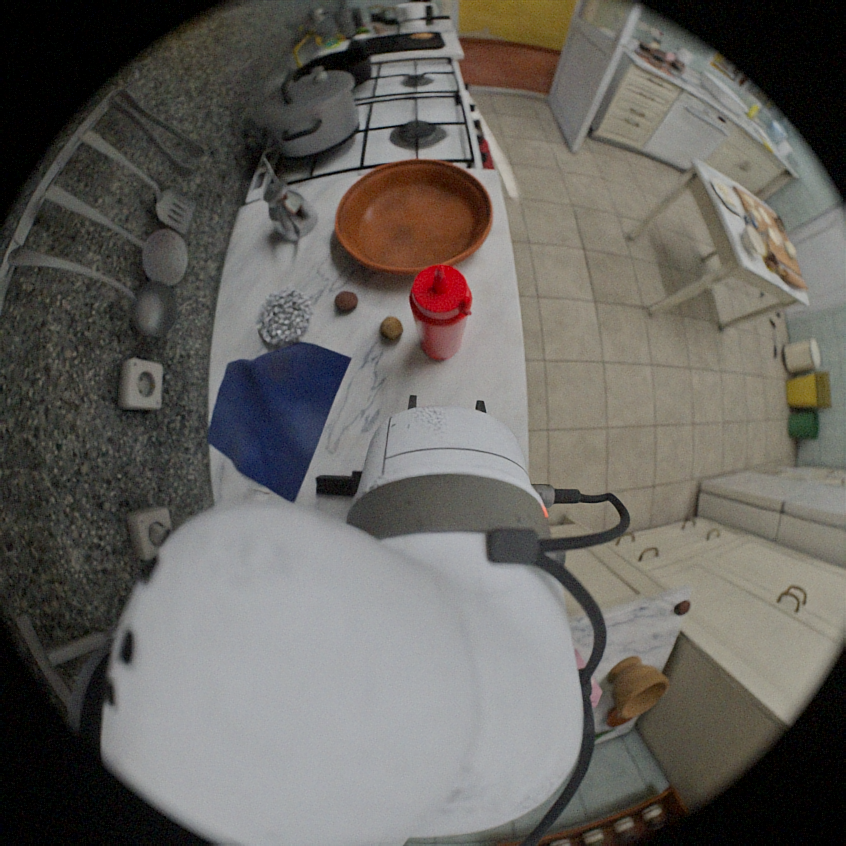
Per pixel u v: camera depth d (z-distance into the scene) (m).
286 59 0.406
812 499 0.513
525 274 1.388
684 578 0.733
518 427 0.500
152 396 0.339
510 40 1.289
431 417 0.130
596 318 1.372
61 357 0.176
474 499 0.082
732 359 1.321
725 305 1.320
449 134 0.551
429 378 0.506
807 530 0.471
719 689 0.263
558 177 1.377
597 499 0.130
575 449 1.376
